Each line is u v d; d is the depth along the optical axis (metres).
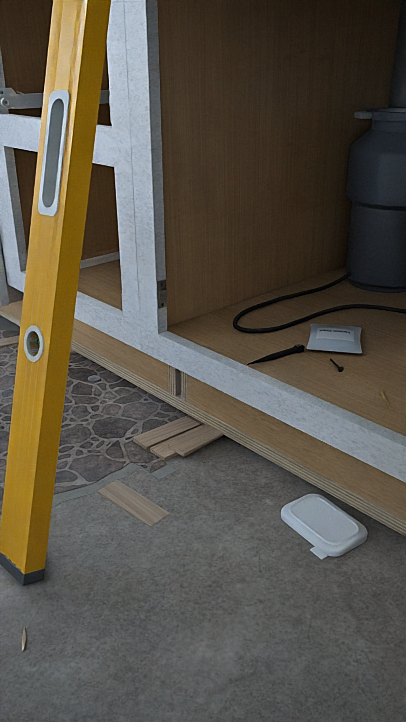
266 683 0.655
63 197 0.674
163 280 0.955
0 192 1.237
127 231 0.964
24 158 1.226
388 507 0.844
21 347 0.745
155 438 1.059
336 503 0.917
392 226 1.100
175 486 0.955
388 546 0.836
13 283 1.317
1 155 1.188
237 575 0.791
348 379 0.852
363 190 1.093
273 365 0.891
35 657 0.685
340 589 0.769
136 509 0.903
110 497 0.925
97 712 0.627
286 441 0.954
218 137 0.966
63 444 1.057
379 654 0.686
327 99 1.108
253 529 0.868
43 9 1.160
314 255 1.228
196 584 0.778
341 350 0.915
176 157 0.924
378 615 0.734
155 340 0.996
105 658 0.683
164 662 0.678
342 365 0.890
